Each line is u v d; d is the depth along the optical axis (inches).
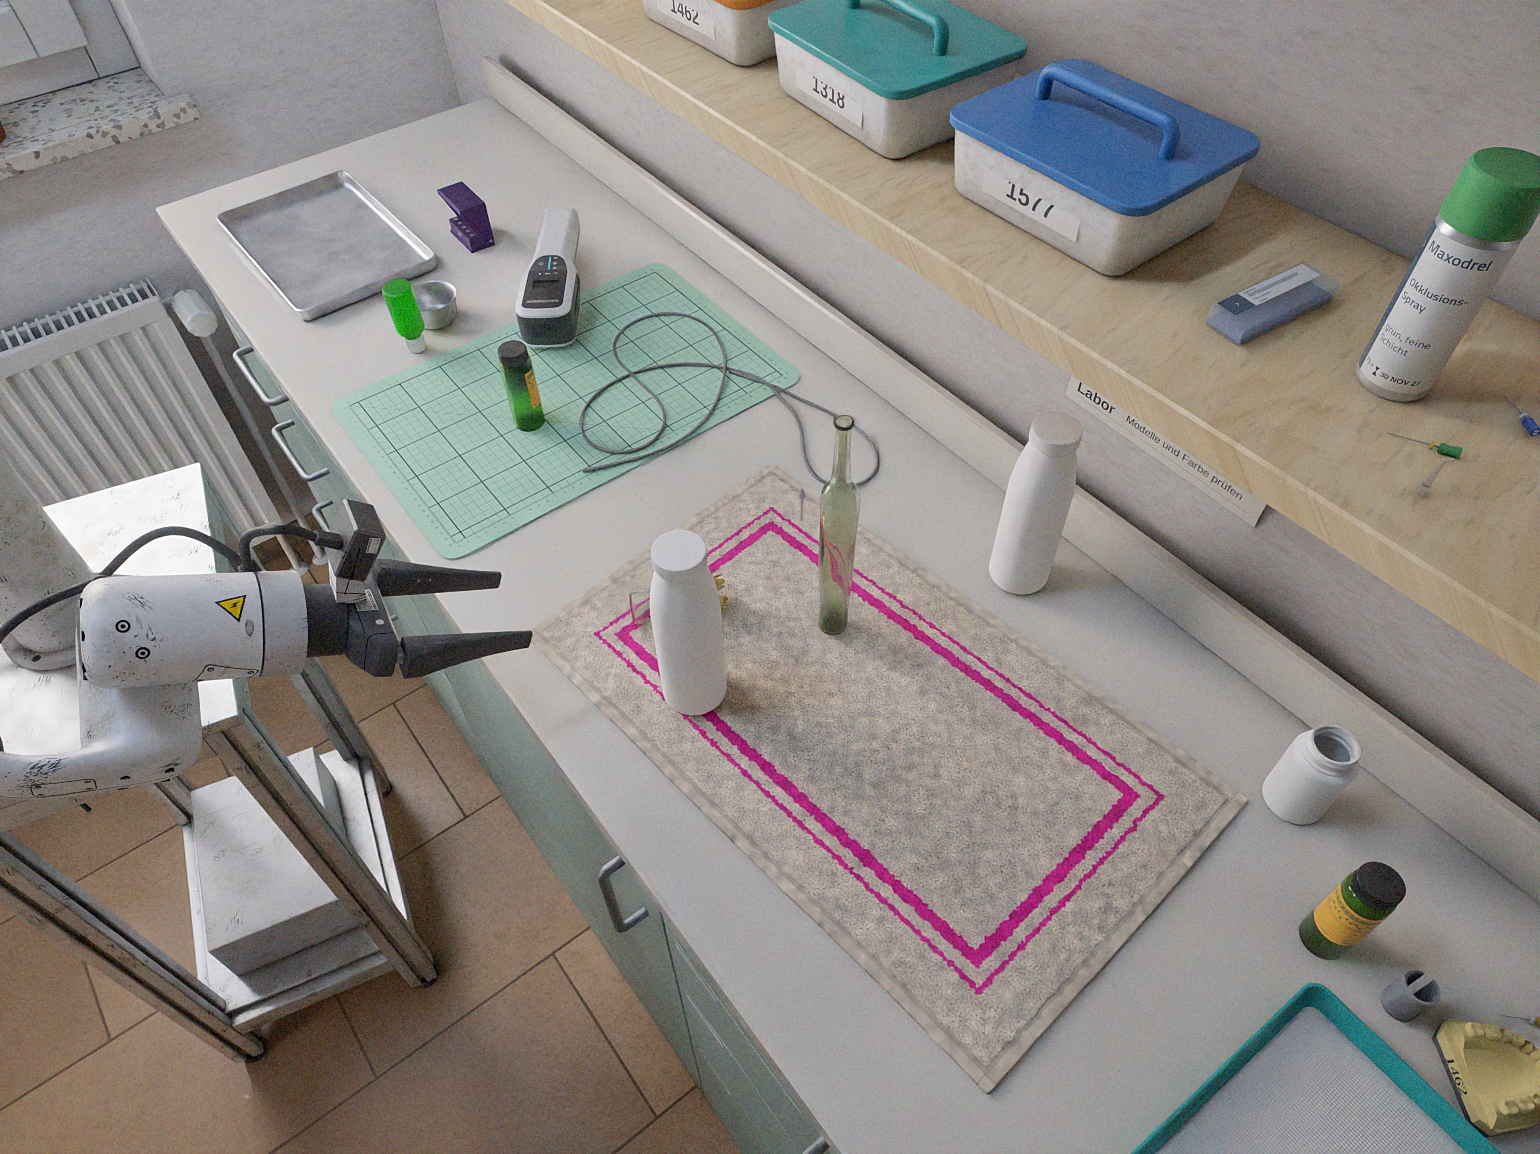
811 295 46.33
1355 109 25.22
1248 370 23.12
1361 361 22.66
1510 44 22.09
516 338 48.29
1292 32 25.53
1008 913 30.29
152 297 64.38
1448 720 31.53
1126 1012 28.62
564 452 43.28
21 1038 62.05
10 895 41.89
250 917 56.48
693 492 41.80
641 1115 58.87
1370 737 32.42
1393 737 31.69
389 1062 60.88
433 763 73.70
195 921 60.89
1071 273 25.61
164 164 63.57
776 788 33.02
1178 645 36.58
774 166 30.04
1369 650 32.64
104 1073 60.72
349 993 63.47
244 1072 60.65
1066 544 39.71
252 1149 58.04
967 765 33.45
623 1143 57.96
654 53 33.88
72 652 41.69
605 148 55.11
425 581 32.94
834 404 45.12
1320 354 23.45
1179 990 28.98
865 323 46.07
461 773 73.15
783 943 29.99
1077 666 36.07
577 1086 59.90
